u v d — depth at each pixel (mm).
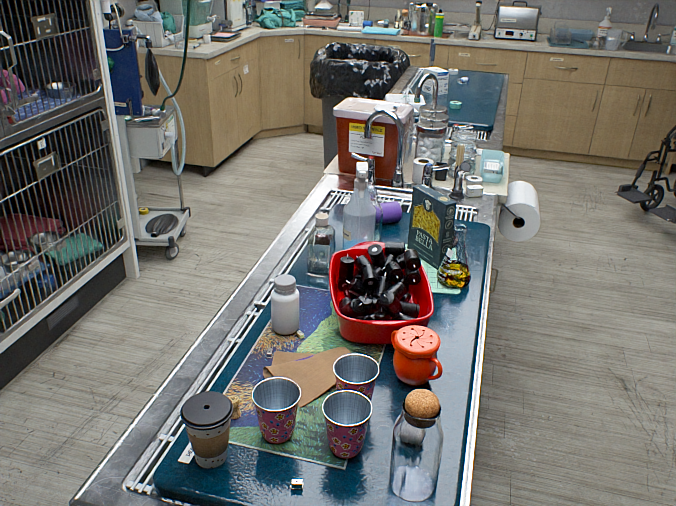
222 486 992
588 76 4753
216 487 990
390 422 1128
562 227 4024
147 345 2814
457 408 1165
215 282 3307
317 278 1566
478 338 1372
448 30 5261
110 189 3053
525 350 2862
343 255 1537
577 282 3415
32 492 2092
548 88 4868
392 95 2971
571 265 3583
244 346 1312
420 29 4962
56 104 2613
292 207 4177
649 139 4851
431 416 906
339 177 2249
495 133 2765
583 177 4824
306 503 968
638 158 4938
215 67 4322
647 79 4658
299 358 1276
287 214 4078
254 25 5199
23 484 2120
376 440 1088
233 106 4717
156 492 1006
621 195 4049
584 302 3238
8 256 2370
